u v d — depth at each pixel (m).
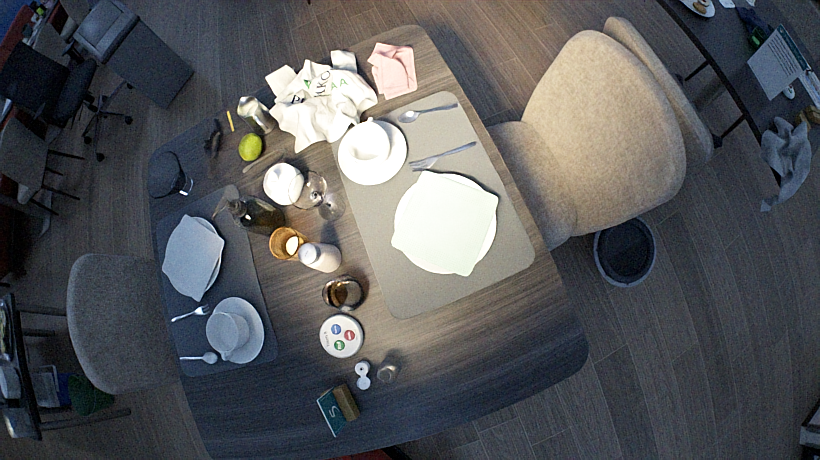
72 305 0.595
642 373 0.988
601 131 0.695
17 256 1.870
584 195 0.801
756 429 0.625
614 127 0.654
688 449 0.760
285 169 0.639
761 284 0.934
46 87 1.463
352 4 1.899
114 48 1.345
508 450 0.994
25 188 1.421
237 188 0.719
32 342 1.508
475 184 0.612
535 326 0.529
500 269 0.572
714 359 0.900
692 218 1.154
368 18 1.830
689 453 0.747
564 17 1.627
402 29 0.799
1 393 0.616
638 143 0.590
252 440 0.521
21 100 1.246
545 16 1.647
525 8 1.686
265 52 1.885
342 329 0.568
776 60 0.466
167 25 2.293
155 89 1.744
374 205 0.652
